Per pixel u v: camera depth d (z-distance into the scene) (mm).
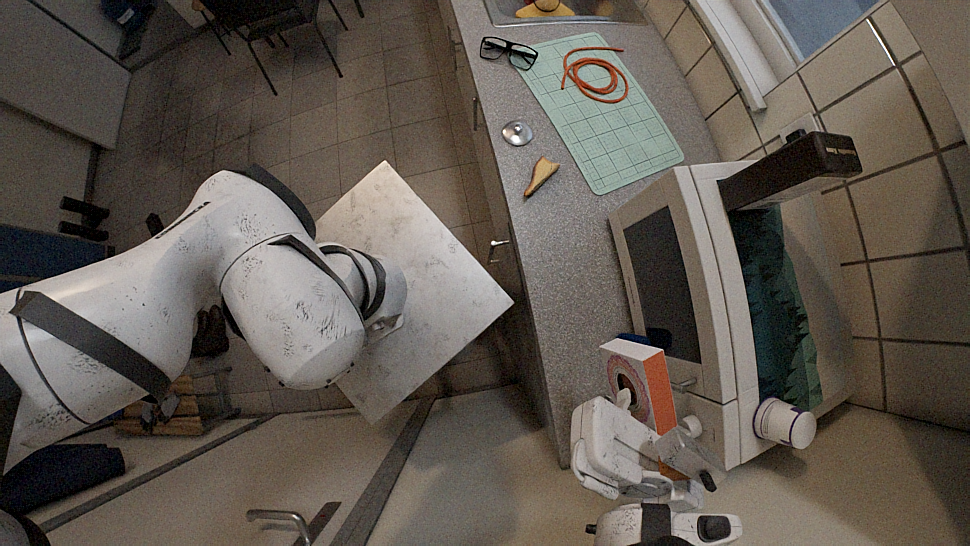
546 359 606
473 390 1421
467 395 1379
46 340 92
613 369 361
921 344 250
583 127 657
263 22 1227
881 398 311
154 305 148
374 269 467
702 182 366
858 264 350
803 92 377
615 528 200
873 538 160
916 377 256
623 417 275
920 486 171
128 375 126
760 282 348
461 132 1623
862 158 308
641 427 279
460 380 1485
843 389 329
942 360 220
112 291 129
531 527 419
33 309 89
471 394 1383
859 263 348
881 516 174
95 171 1644
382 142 1620
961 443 176
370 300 450
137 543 345
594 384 600
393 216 619
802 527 221
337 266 319
